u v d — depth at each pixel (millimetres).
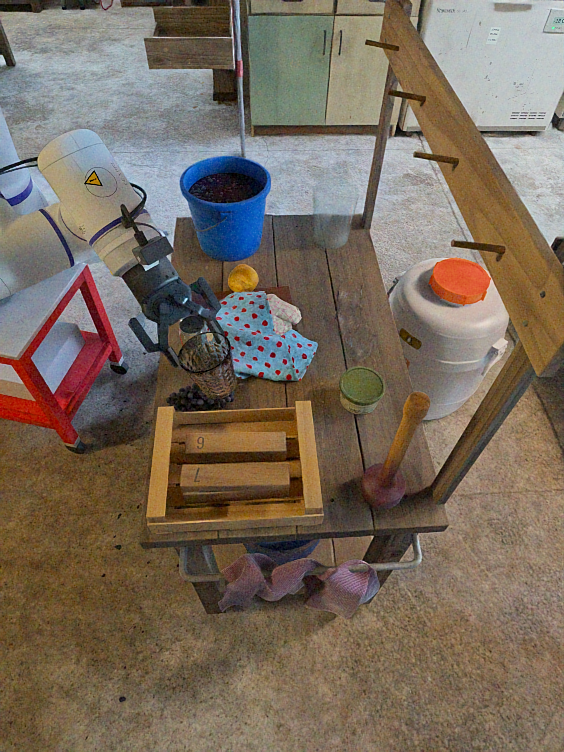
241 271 1191
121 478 1732
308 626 1460
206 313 776
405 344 1610
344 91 2986
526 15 2702
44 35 4179
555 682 1385
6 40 3664
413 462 961
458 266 1573
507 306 585
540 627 1471
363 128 3246
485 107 3096
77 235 767
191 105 3449
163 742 1283
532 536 1640
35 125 3231
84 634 1432
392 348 1137
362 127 3240
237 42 2538
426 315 1521
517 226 555
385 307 1217
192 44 2487
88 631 1437
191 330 956
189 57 2533
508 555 1600
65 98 3474
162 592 1507
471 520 1669
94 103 3437
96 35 4200
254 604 1493
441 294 1520
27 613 1461
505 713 1338
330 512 896
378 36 2760
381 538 1089
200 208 1172
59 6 4624
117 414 1892
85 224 697
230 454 915
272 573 893
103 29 4287
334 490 922
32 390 1453
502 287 595
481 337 1510
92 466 1757
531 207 2795
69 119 3290
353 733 1304
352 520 887
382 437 993
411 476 942
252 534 867
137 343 2110
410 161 3063
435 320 1509
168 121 3301
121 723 1305
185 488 846
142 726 1302
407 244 2563
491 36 2775
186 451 907
